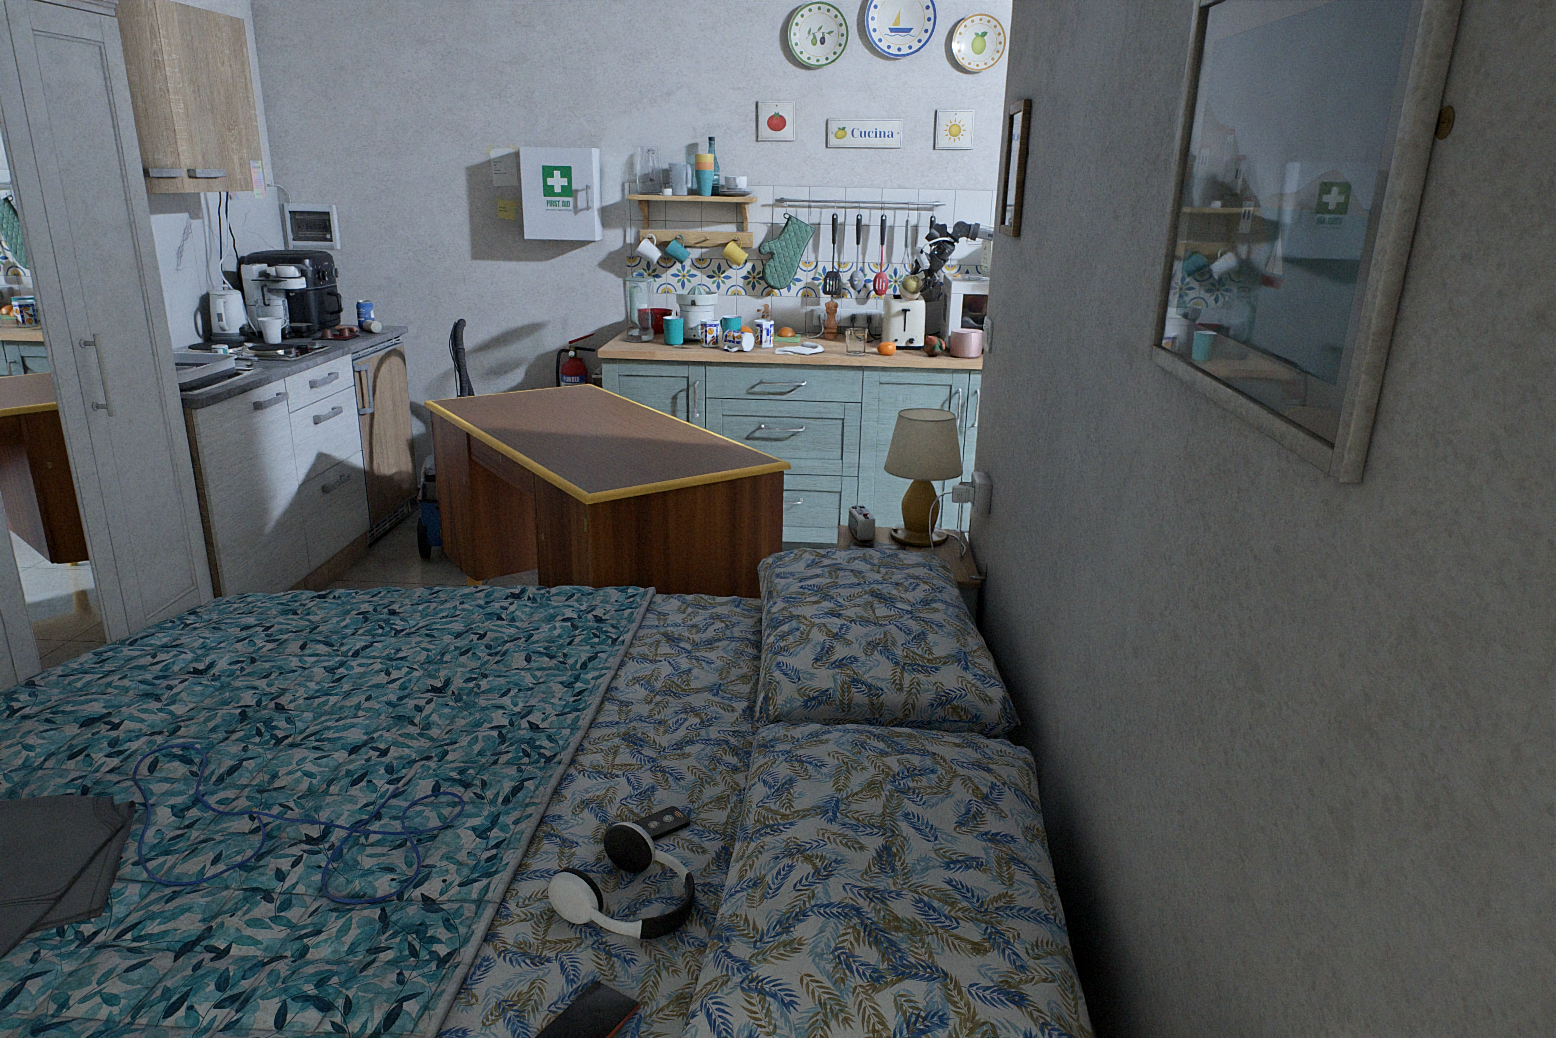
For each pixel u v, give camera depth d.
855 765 1.495
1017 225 2.263
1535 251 0.584
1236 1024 0.955
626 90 4.219
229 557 3.211
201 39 3.371
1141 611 1.292
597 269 4.455
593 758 1.834
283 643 2.228
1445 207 0.673
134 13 3.051
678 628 2.356
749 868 1.306
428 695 2.014
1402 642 0.704
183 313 3.824
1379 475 0.742
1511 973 0.581
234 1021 1.251
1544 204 0.578
